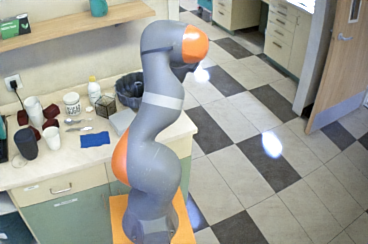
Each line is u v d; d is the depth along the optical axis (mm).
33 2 1369
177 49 911
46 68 1580
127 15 1352
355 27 1838
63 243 1630
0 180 1261
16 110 1641
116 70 1718
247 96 2988
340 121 2462
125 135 974
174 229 1133
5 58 1477
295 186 2009
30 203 1358
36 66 1555
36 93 1642
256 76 3265
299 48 2834
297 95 2599
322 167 2085
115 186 1466
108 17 1356
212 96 3059
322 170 2061
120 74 1731
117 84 1640
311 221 1725
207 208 2014
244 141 2487
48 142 1348
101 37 1578
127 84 1697
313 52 2249
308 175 2060
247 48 3819
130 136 953
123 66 1718
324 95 2160
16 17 1292
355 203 1709
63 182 1342
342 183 1897
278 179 2099
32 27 1375
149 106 930
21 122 1546
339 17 1724
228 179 2191
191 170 2318
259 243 1707
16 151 1405
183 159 1513
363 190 1774
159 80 921
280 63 3216
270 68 3369
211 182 2194
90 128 1476
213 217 1945
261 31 4163
